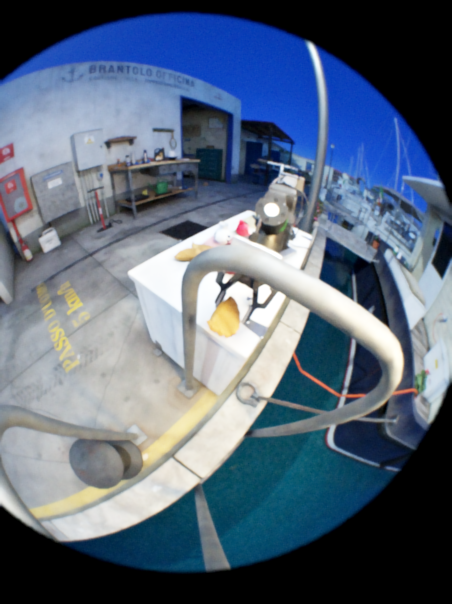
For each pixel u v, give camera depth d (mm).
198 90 2124
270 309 525
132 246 1936
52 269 1704
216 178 5240
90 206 2446
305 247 821
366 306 1750
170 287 606
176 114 2357
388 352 91
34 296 1381
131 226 2374
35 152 1227
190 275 290
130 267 1640
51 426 187
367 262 2175
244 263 202
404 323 665
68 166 1622
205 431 600
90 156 1796
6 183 1062
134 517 249
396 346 85
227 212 2741
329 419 210
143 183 2953
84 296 1370
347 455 686
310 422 269
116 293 1388
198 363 704
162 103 1997
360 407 142
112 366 943
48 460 432
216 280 358
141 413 753
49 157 1450
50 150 1389
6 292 1225
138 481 456
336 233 2527
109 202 2672
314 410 548
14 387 713
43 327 1120
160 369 941
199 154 4974
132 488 381
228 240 773
